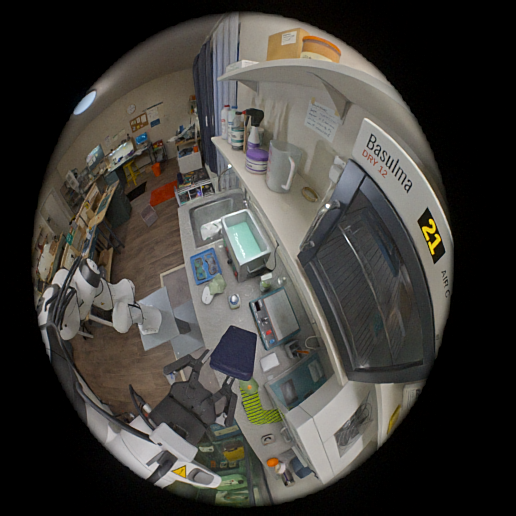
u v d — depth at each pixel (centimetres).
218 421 12.1
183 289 159.4
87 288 19.0
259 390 51.7
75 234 73.7
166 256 178.0
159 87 132.9
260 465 32.0
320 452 9.5
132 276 159.9
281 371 56.3
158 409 8.6
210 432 74.8
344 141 23.4
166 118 221.1
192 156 186.7
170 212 216.4
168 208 221.1
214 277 75.5
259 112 35.7
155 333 72.6
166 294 85.6
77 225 78.7
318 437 13.0
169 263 173.6
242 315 69.2
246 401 47.8
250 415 43.9
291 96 30.1
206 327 65.3
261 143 59.7
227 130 59.1
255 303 66.1
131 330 126.3
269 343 57.7
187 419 8.9
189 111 236.0
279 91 32.9
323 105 21.9
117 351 107.1
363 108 10.8
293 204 39.1
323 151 32.8
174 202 228.2
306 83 18.6
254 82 38.1
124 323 42.7
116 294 39.6
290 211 37.5
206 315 68.1
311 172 42.4
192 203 104.0
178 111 222.3
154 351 121.0
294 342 61.3
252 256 60.2
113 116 107.7
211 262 80.0
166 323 76.8
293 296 74.6
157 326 73.1
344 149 24.9
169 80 130.4
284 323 61.3
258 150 43.3
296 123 36.7
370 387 16.6
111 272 158.0
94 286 21.9
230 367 19.1
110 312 129.1
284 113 38.8
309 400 24.2
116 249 162.3
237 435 75.2
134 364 106.6
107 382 76.1
